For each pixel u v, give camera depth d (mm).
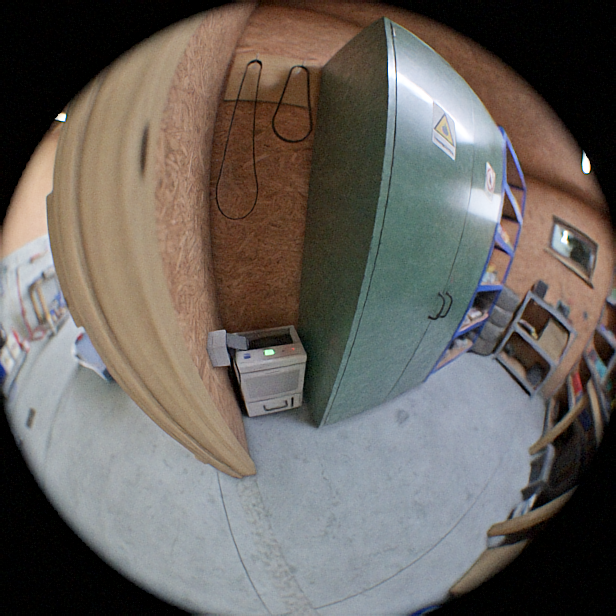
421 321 649
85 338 850
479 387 1123
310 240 704
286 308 938
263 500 542
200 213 426
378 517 466
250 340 803
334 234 523
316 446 824
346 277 497
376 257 406
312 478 668
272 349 769
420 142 257
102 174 54
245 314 871
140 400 200
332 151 432
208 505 451
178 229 262
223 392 556
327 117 396
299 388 887
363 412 1018
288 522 459
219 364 480
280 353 754
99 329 115
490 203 446
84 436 363
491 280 912
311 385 914
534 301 1016
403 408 1034
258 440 817
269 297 869
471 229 482
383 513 481
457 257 531
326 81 310
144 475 437
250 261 742
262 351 752
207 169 433
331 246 552
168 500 388
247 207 614
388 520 441
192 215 346
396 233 386
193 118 181
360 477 670
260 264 765
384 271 437
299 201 669
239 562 223
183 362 232
